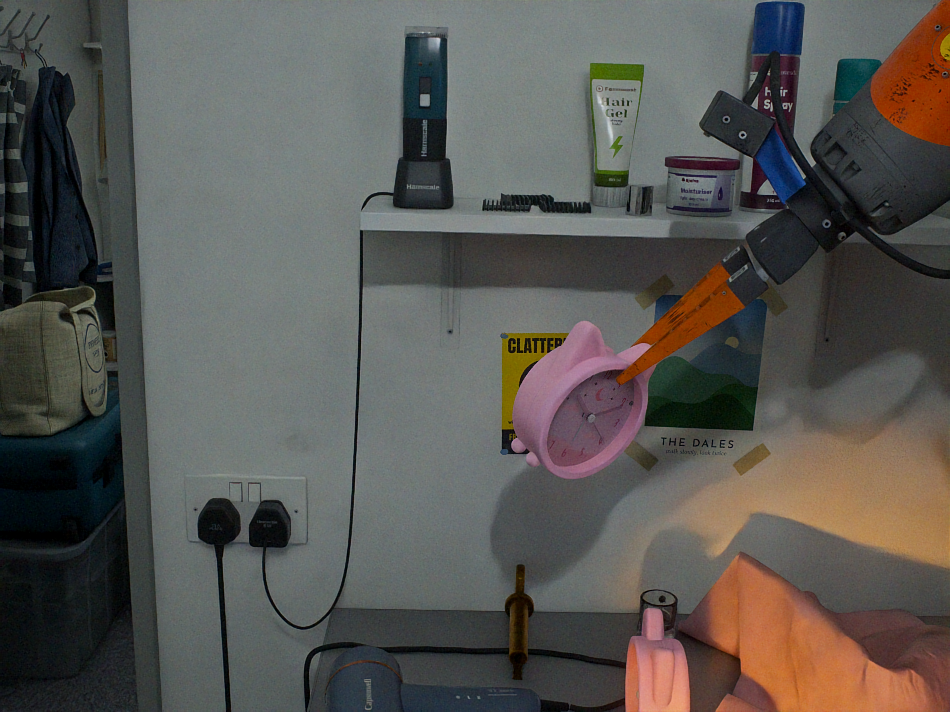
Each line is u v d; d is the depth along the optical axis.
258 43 1.168
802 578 1.332
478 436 1.280
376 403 1.268
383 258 1.227
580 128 1.196
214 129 1.190
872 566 1.329
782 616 1.111
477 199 1.194
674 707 0.977
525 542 1.314
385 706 0.985
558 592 1.331
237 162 1.199
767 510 1.309
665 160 1.102
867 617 1.289
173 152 1.195
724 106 0.792
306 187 1.207
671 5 1.165
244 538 1.297
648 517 1.309
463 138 1.196
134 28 1.162
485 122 1.192
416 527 1.307
